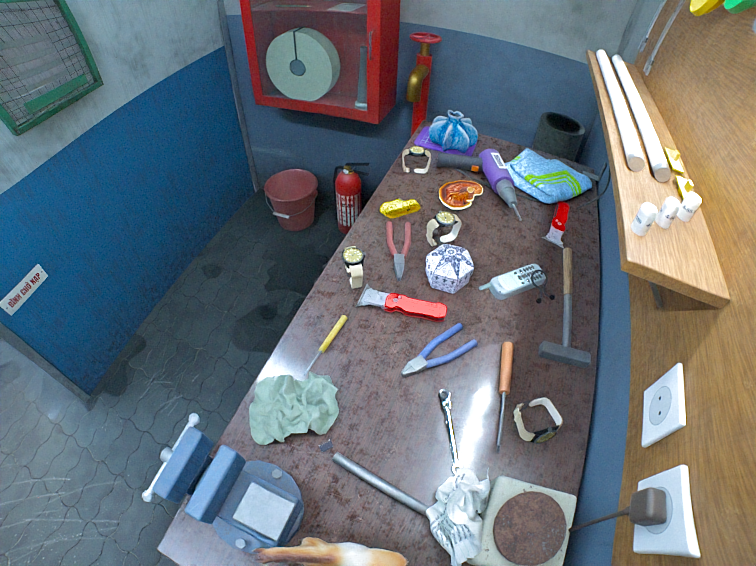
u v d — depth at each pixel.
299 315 0.769
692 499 0.288
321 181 2.158
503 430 0.622
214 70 1.652
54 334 1.260
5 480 1.240
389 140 1.790
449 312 0.775
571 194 0.992
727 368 0.301
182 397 1.537
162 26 1.258
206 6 1.413
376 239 0.900
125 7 1.080
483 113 1.503
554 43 1.161
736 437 0.266
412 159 1.107
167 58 1.360
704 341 0.351
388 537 0.518
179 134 1.615
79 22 0.968
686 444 0.324
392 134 1.759
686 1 0.597
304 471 0.582
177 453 0.474
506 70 1.323
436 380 0.684
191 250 1.981
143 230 1.608
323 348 0.711
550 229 0.911
